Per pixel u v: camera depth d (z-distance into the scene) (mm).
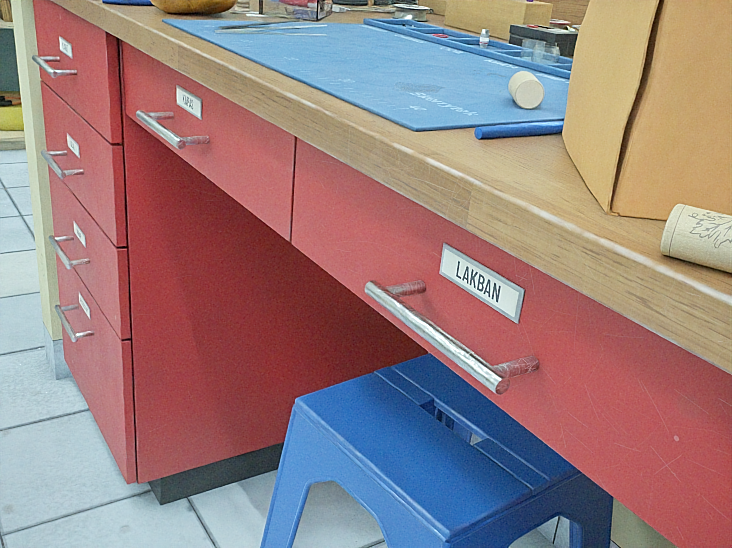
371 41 868
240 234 1243
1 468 1444
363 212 579
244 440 1417
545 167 452
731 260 313
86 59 1122
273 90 604
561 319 422
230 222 1225
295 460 943
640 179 372
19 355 1801
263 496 1432
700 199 373
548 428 443
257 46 761
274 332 1357
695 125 359
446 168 436
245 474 1465
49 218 1575
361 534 1364
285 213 692
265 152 708
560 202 393
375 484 824
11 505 1360
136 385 1251
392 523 808
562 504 861
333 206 616
